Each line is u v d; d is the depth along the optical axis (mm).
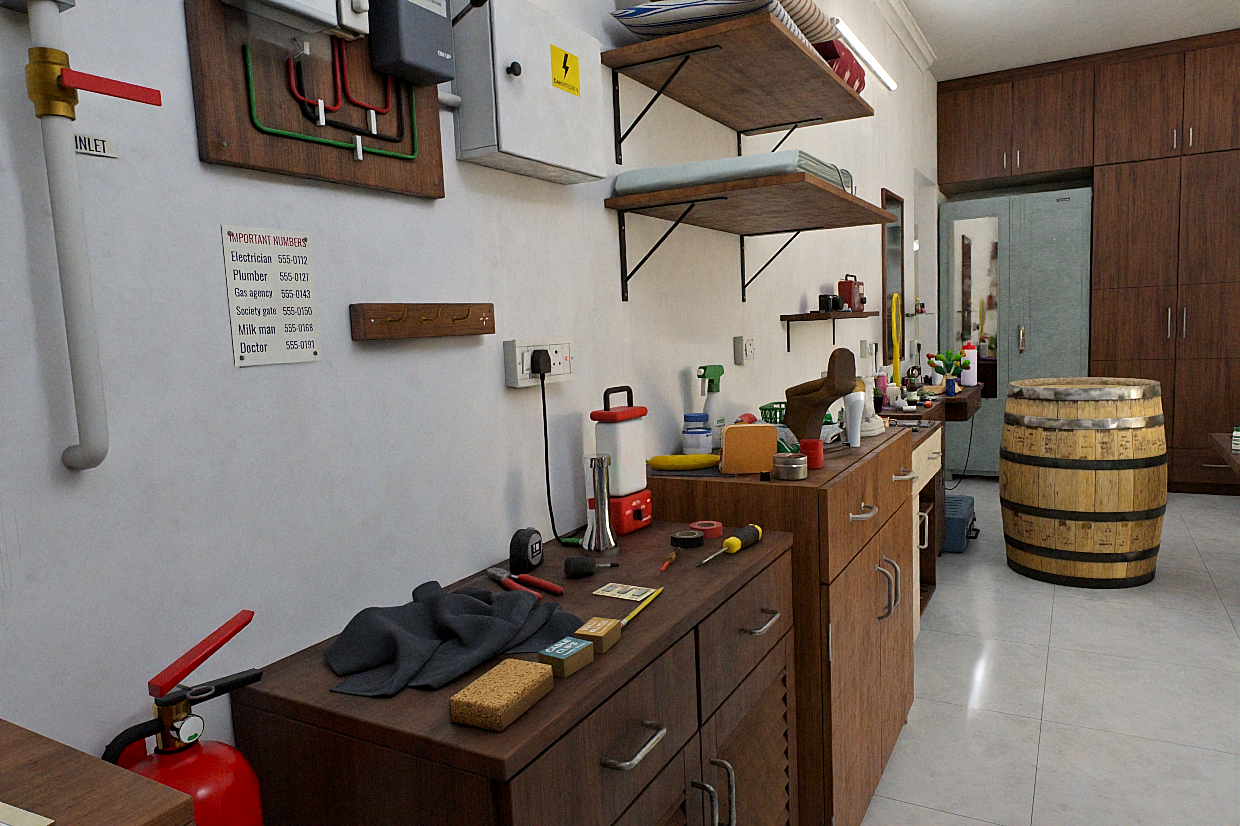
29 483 796
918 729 2400
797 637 1627
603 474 1442
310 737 919
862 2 3708
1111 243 5172
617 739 972
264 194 1019
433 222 1284
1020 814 1975
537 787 829
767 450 1738
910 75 4744
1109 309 5219
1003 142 5404
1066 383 3962
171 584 922
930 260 5695
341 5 1041
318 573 1100
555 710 871
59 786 615
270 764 962
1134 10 4395
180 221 925
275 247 1032
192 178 936
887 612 1939
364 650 991
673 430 2052
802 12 1800
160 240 905
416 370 1256
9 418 780
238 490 993
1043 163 5304
